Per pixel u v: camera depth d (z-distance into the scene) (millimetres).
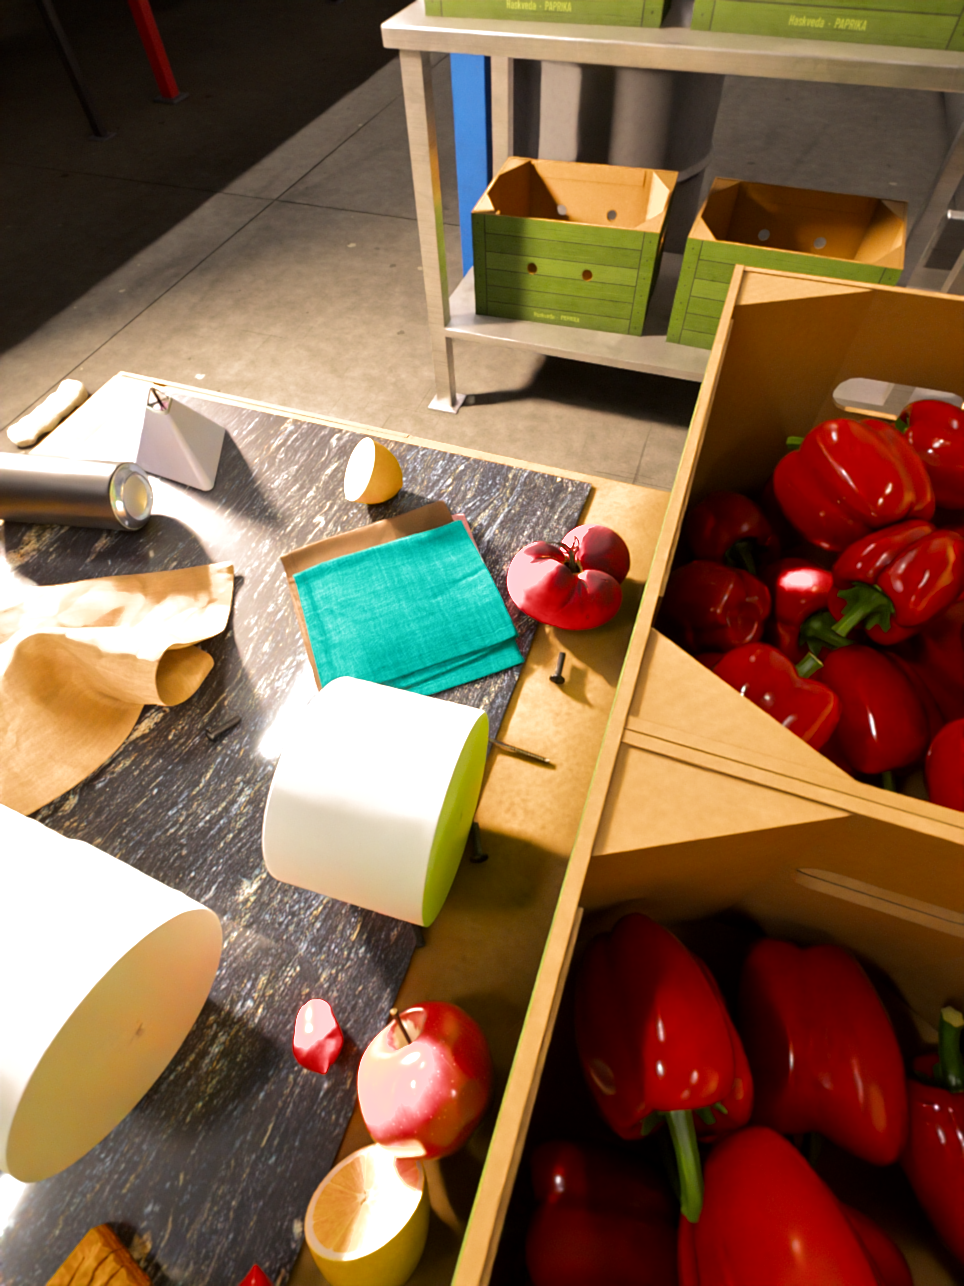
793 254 1223
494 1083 338
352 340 1879
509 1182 185
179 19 3862
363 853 342
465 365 1794
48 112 3021
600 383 1731
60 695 483
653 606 299
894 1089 304
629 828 242
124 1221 346
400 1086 319
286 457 693
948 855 245
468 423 1651
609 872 263
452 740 362
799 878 320
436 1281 332
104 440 718
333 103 2988
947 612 442
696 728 265
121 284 2098
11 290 2095
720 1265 229
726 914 399
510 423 1646
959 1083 325
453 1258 337
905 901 314
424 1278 333
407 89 1144
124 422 735
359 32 3613
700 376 1385
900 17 909
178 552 620
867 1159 296
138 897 343
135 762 497
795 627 471
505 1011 399
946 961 335
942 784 328
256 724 513
